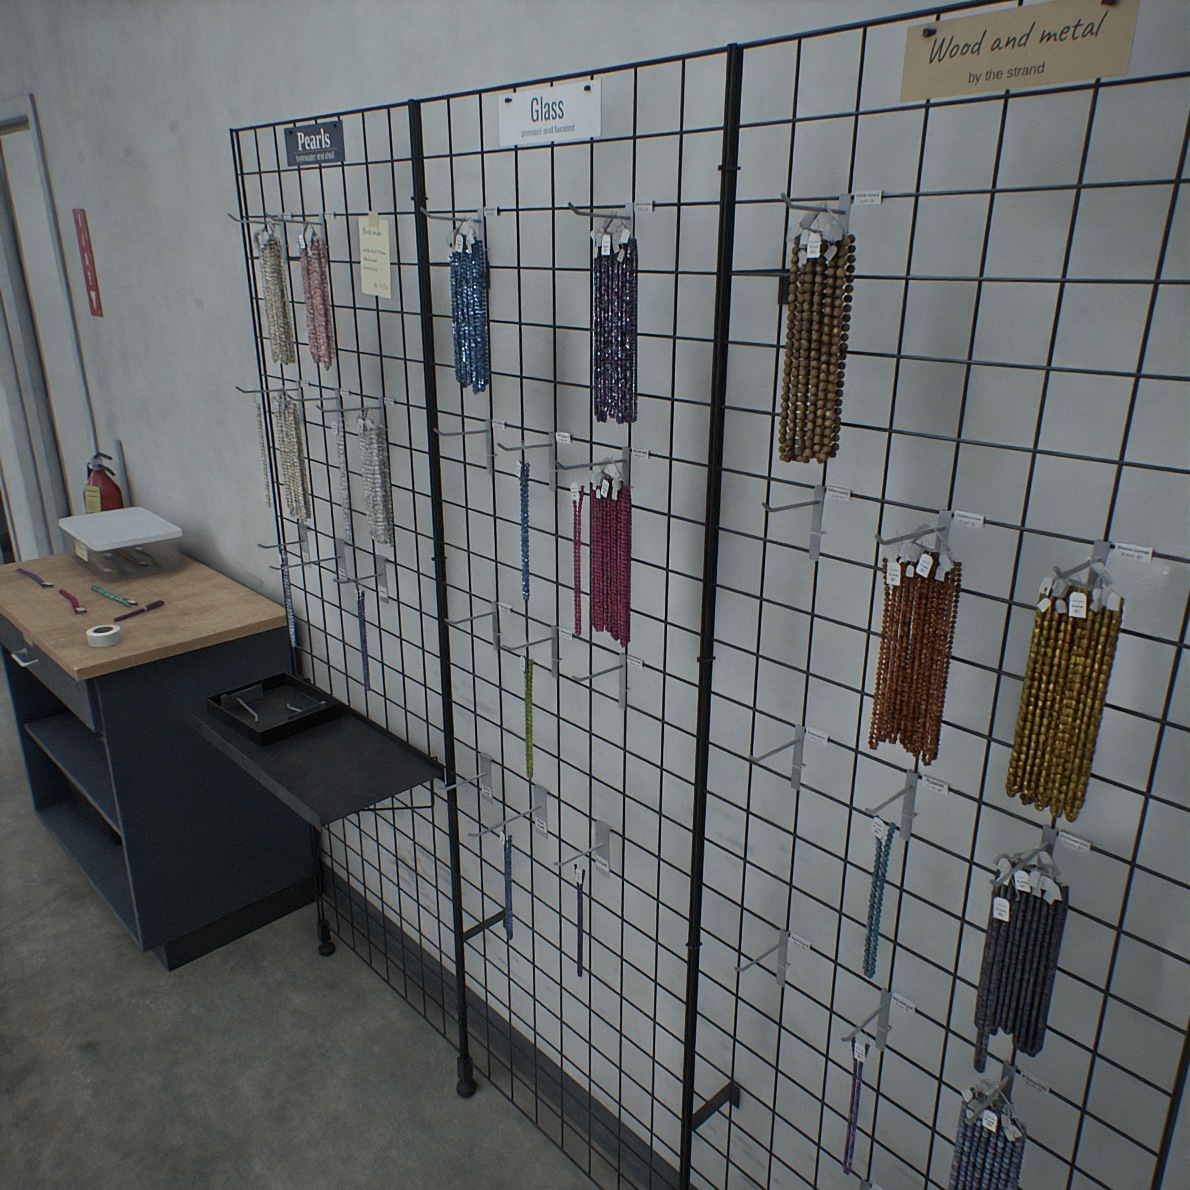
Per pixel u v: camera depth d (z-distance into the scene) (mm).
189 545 2924
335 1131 2037
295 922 2649
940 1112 1355
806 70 1145
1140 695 1033
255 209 2163
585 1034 1961
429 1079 2158
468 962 2251
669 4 1261
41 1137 2036
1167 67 896
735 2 1192
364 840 2510
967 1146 1134
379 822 2423
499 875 2063
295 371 2204
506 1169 1954
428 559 1982
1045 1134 1243
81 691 2204
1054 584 903
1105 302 972
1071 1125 1213
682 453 1417
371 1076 2167
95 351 3114
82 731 2847
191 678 2315
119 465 3193
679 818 1606
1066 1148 1226
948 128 1043
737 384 1317
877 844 1095
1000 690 1144
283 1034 2281
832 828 1375
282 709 2127
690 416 1390
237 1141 2018
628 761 1667
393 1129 2040
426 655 2075
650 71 1306
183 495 2865
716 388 1178
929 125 1057
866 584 1242
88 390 3250
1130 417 869
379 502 1759
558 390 1580
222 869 2500
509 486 1732
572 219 1470
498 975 2163
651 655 1564
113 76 2528
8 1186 1937
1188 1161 1118
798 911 1460
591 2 1352
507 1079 2157
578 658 1702
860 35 1090
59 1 2658
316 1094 2124
